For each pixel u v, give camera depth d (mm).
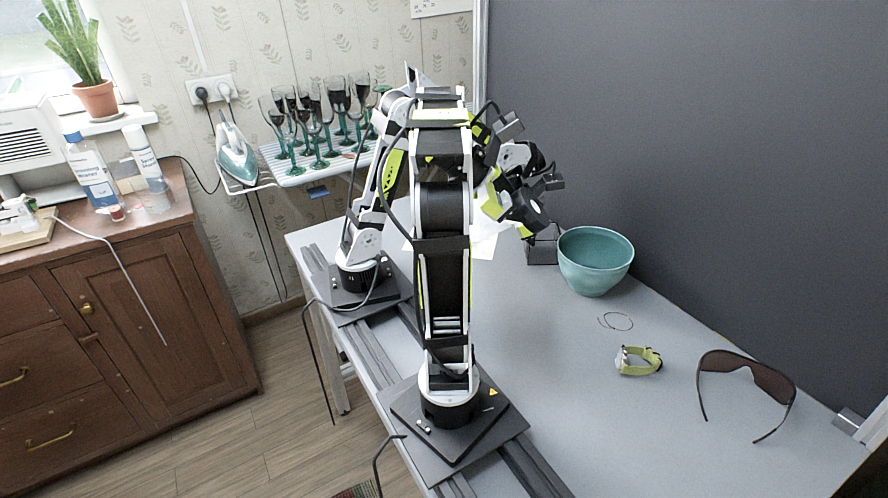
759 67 704
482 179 740
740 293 853
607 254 1065
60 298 1227
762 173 751
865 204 645
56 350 1290
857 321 700
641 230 1008
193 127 1591
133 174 1376
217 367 1608
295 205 1935
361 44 1745
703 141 820
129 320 1357
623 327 945
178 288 1392
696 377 818
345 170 1483
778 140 714
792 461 708
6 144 1205
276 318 2136
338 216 2071
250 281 2005
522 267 1114
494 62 1266
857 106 617
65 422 1411
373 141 1641
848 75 615
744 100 738
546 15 1046
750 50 708
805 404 788
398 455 1575
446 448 679
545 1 1035
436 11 1821
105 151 1494
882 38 575
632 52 886
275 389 1812
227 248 1875
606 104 980
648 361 873
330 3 1619
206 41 1487
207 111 1533
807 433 745
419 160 464
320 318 1422
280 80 1660
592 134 1041
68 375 1343
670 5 792
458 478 663
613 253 1053
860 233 661
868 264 665
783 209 740
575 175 1133
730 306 879
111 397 1448
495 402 740
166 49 1443
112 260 1248
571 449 735
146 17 1379
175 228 1291
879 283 660
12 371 1258
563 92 1077
